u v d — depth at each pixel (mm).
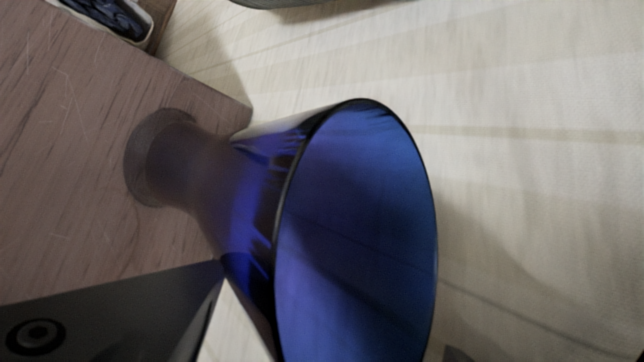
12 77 194
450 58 151
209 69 451
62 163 201
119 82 229
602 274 87
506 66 129
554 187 102
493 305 102
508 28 134
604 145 97
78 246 197
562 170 102
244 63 356
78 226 199
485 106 129
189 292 71
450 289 114
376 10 210
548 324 91
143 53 243
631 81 98
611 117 98
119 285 67
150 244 220
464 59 145
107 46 229
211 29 531
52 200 194
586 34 112
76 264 195
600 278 87
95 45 224
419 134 148
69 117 207
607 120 98
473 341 103
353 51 212
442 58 155
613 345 80
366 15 216
